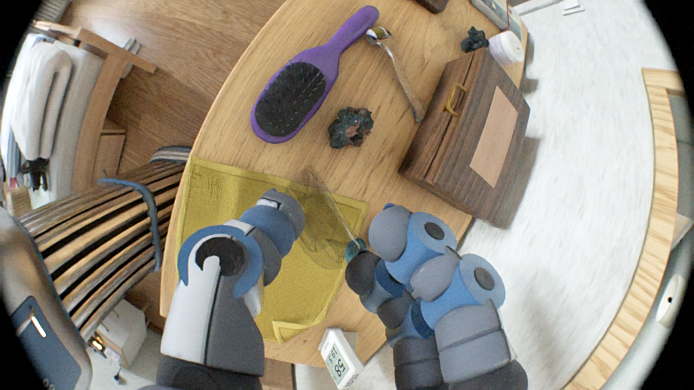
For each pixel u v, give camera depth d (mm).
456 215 314
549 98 238
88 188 270
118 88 704
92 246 203
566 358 81
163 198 493
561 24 180
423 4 215
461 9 236
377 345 350
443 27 238
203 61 864
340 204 262
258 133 208
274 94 197
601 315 68
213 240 52
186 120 922
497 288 51
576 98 176
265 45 198
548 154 229
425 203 293
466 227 328
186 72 850
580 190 160
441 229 70
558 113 216
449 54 251
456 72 219
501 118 200
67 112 270
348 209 266
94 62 307
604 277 87
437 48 245
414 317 69
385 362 335
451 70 232
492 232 291
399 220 70
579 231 146
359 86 236
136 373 559
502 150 210
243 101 209
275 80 195
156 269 456
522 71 314
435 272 59
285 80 196
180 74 842
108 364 401
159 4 616
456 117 194
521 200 259
